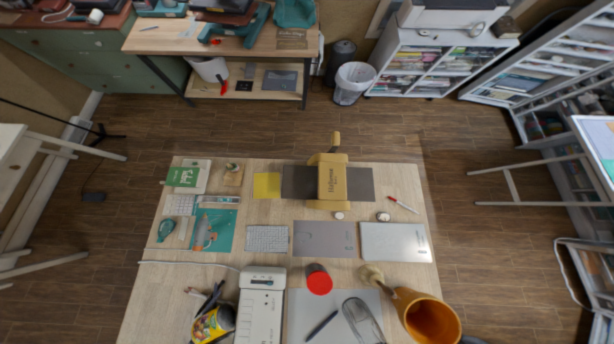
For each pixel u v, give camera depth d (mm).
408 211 714
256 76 1820
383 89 1851
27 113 1482
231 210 722
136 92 1910
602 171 902
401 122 1861
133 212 1580
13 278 1416
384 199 732
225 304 580
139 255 1462
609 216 1387
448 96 1967
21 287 1395
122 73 1622
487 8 1134
